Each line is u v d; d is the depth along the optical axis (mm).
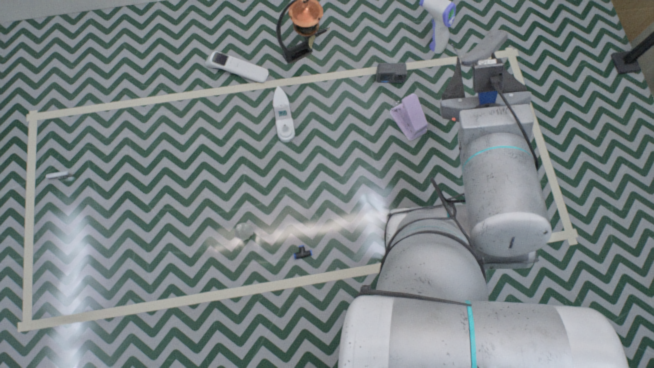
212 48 1147
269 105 1099
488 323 290
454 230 521
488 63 640
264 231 1002
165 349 922
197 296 956
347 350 294
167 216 1009
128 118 1083
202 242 992
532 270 982
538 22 1186
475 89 658
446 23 1038
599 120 1099
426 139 1076
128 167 1044
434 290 361
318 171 1047
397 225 660
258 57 1140
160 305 949
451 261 397
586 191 1041
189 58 1137
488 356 274
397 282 378
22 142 1061
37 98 1097
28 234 992
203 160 1052
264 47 1150
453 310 305
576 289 970
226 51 1145
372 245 995
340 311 951
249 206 1019
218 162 1051
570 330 277
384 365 284
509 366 268
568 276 979
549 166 1058
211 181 1036
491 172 577
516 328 284
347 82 1121
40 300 948
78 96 1100
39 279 962
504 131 609
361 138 1075
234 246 991
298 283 967
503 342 277
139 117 1084
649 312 956
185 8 1185
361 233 1003
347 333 302
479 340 281
